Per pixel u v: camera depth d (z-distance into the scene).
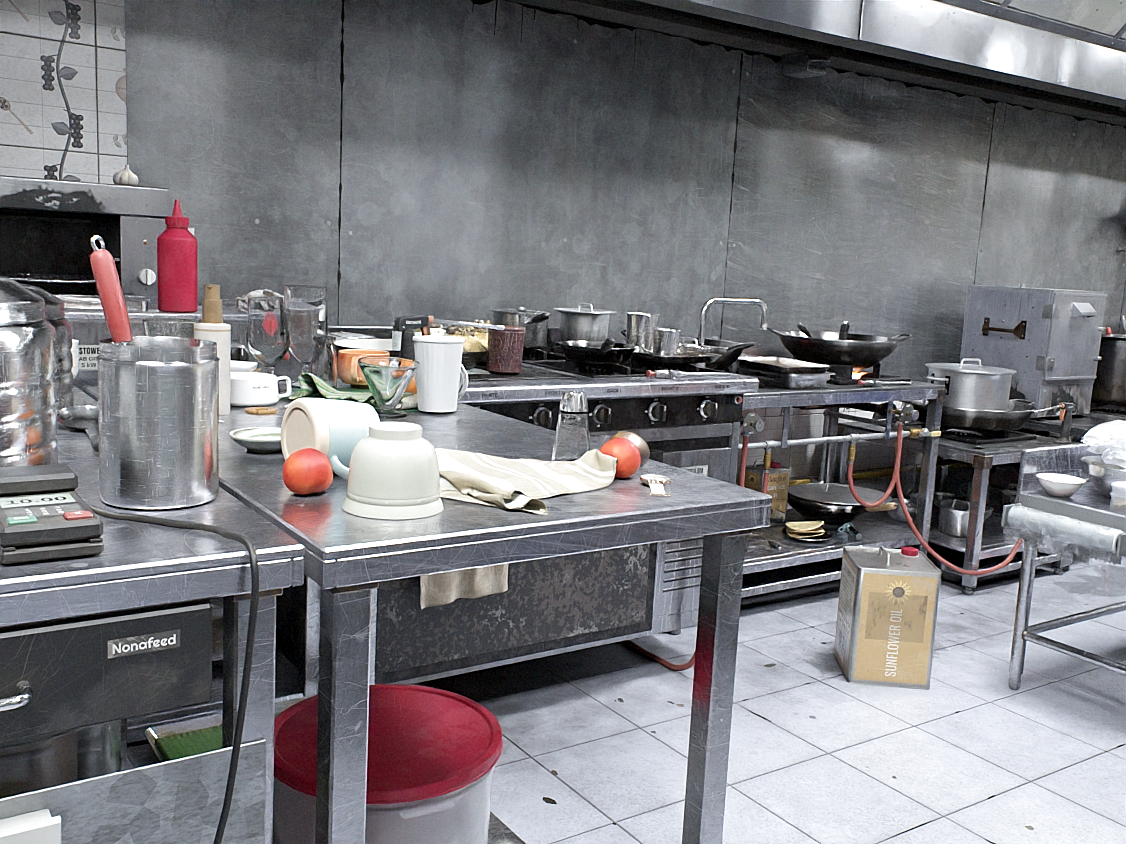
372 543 1.017
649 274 3.868
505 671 3.039
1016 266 5.119
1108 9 3.938
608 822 2.260
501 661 2.690
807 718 2.831
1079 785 2.545
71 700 0.901
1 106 2.645
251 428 1.469
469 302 3.465
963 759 2.644
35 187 2.359
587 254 3.699
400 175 3.260
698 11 3.074
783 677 3.103
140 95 2.816
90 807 0.940
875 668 3.072
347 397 1.904
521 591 2.645
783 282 4.256
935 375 4.262
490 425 1.736
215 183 2.956
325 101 3.096
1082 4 3.855
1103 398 4.925
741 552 1.330
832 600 3.846
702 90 3.874
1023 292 4.493
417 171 3.290
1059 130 5.141
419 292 3.358
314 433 1.250
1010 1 3.682
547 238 3.596
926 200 4.671
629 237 3.791
